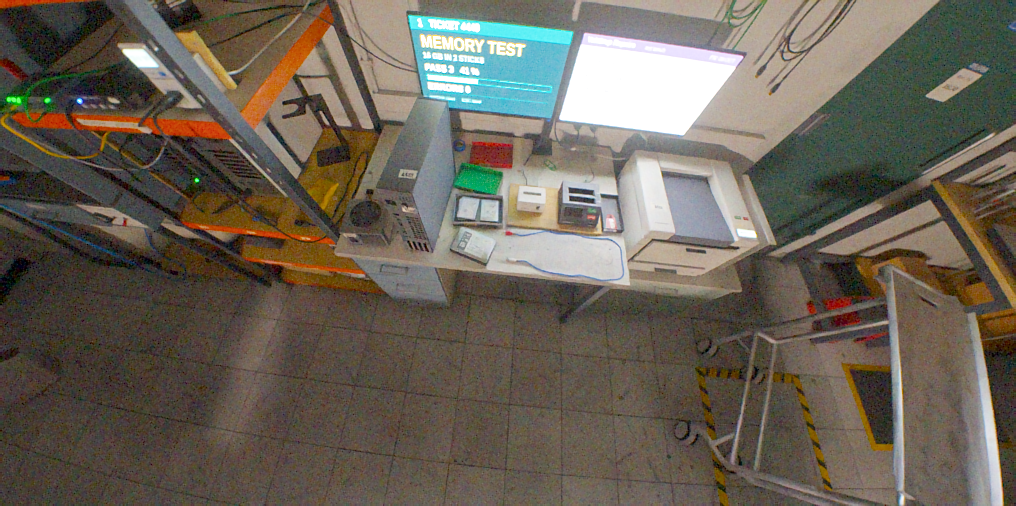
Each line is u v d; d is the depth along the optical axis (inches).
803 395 60.03
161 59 16.93
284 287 65.96
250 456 50.65
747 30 29.88
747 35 31.74
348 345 60.84
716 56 28.39
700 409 58.17
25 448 47.38
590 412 57.25
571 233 40.13
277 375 57.32
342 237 38.35
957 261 68.16
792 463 53.95
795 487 34.37
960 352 29.55
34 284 62.39
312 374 57.81
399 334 62.48
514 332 63.91
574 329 64.84
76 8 28.51
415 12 27.91
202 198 42.06
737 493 51.49
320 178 44.78
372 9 33.62
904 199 51.28
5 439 47.54
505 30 28.61
